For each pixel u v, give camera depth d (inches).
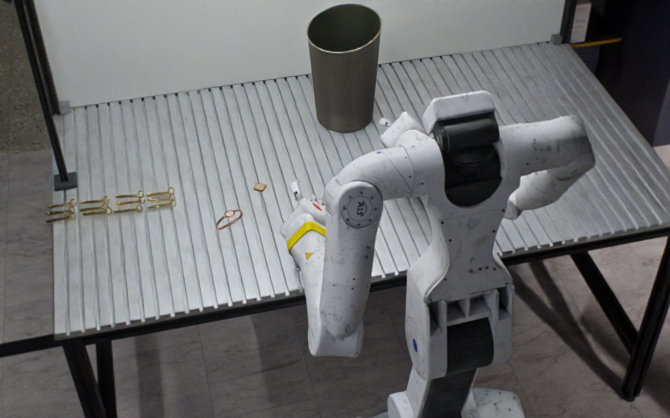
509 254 90.91
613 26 160.83
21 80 168.77
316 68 98.78
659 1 145.12
